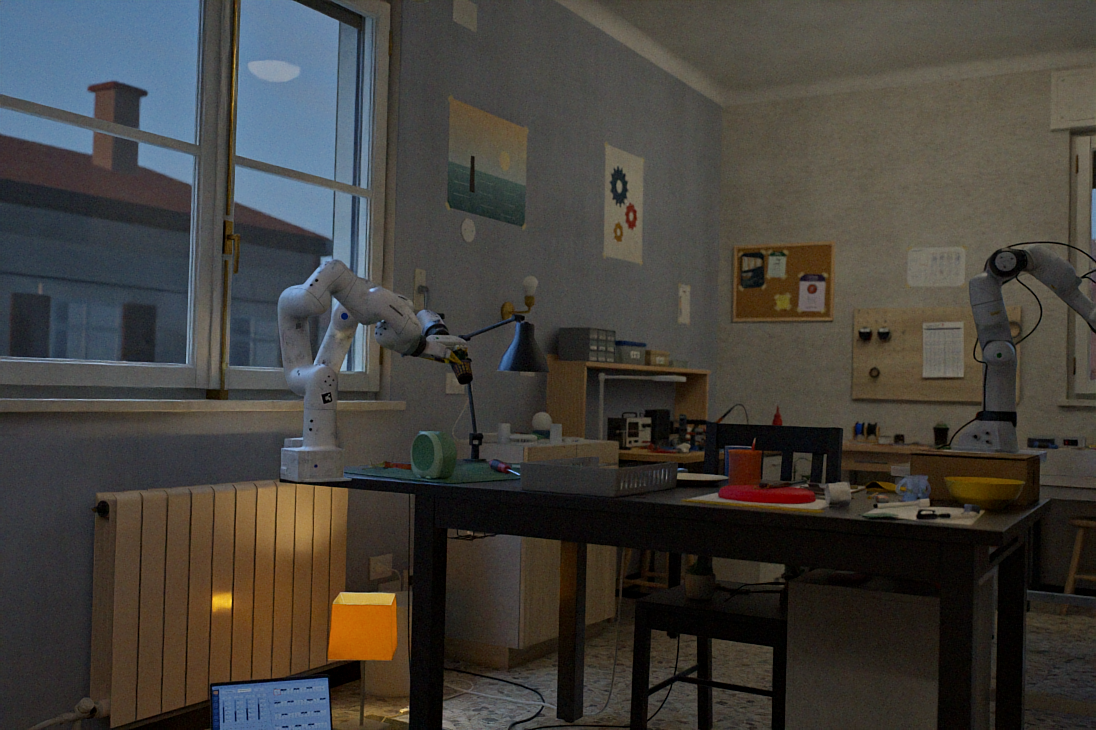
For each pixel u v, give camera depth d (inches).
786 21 204.90
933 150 231.56
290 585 128.34
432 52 159.16
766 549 87.09
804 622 102.19
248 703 110.85
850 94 241.09
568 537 96.45
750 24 207.14
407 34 154.06
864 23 204.77
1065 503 216.35
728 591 119.49
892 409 234.34
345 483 109.56
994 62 224.59
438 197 160.85
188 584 116.56
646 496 97.01
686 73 236.87
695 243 243.86
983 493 91.62
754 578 207.42
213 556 118.15
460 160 165.50
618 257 211.26
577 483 96.74
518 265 180.11
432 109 159.33
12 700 103.23
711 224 251.82
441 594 105.25
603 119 205.35
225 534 119.59
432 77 159.23
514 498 99.19
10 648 103.02
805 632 102.11
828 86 243.18
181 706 114.55
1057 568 216.72
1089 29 204.29
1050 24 202.24
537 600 155.01
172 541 113.34
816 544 85.02
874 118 238.20
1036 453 145.65
